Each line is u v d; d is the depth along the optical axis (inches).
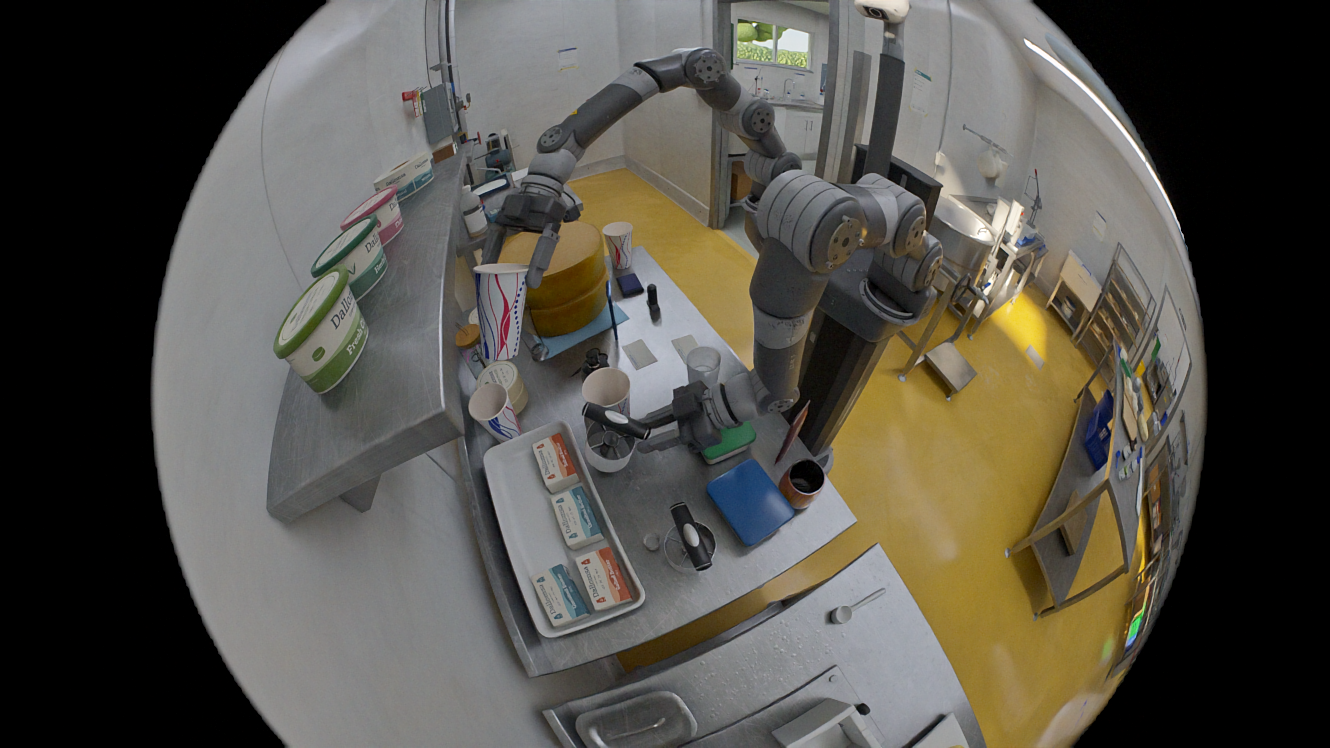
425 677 9.34
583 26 85.73
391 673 7.31
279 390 7.52
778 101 133.94
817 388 46.57
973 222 53.79
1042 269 106.37
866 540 55.73
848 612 20.22
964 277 47.57
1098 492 23.69
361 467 6.73
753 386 21.38
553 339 36.84
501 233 19.45
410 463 19.78
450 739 7.16
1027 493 55.62
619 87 16.29
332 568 7.71
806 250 11.93
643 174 140.53
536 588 21.30
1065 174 58.01
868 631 19.45
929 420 69.59
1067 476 46.60
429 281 10.28
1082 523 36.20
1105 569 29.98
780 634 20.17
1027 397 72.33
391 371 7.90
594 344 36.41
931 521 56.20
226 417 3.39
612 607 21.94
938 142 56.37
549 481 26.12
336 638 5.49
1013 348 84.13
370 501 11.61
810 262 12.54
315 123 6.62
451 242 12.72
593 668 35.24
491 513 25.46
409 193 17.69
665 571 23.90
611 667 40.58
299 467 5.92
